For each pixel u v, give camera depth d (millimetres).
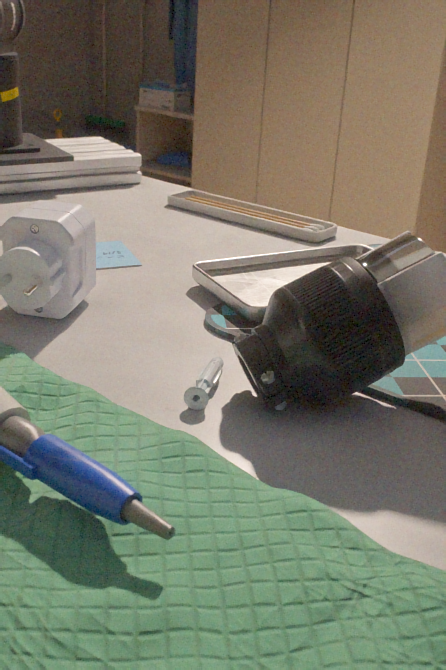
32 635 241
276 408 372
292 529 293
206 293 528
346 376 363
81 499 283
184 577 268
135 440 346
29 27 3359
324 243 649
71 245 451
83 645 240
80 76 3656
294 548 280
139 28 3348
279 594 261
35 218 450
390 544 296
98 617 248
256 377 368
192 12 3114
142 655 238
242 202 723
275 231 665
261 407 388
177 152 3263
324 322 357
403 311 364
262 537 287
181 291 529
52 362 421
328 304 360
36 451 298
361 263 376
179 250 611
